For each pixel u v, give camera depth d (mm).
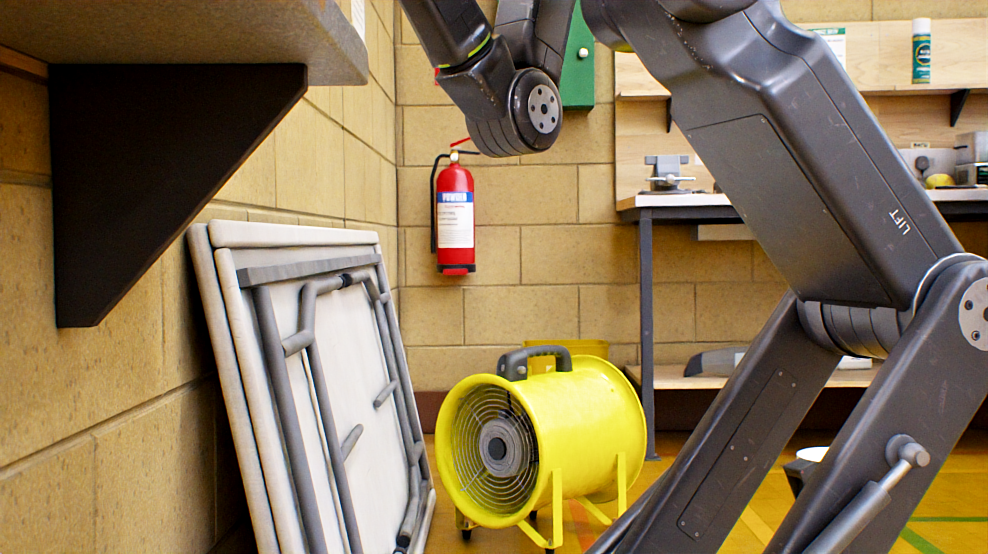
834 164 1113
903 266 1137
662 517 1307
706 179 4362
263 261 1679
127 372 1187
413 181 4378
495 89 1227
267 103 992
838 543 1044
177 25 818
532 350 2808
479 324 4395
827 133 1110
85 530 1067
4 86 906
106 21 804
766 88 1092
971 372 1116
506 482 2915
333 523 1772
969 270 1113
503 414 2739
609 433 2815
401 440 2857
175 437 1356
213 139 992
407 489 2765
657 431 4382
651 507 1311
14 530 915
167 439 1324
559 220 4386
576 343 4214
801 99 1101
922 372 1100
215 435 1548
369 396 2464
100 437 1105
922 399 1101
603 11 1218
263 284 1644
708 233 4189
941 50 4353
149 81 991
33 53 937
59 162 992
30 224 949
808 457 2371
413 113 4370
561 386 2793
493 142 1271
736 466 1331
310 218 2357
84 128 992
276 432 1522
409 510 2593
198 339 1464
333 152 2693
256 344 1518
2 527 894
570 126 4376
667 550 1310
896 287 1138
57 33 849
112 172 993
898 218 1134
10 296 909
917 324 1112
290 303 1813
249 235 1544
